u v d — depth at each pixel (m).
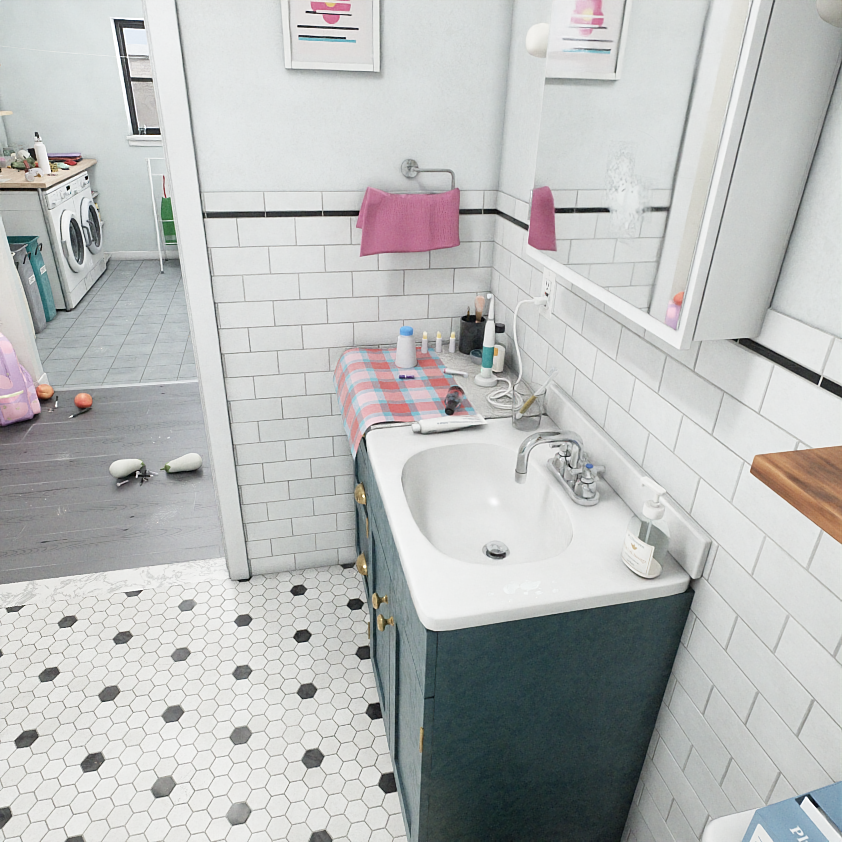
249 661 1.892
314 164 1.656
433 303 1.904
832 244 0.746
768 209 0.778
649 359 1.127
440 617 0.946
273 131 1.599
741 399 0.909
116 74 5.422
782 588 0.862
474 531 1.369
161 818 1.482
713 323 0.837
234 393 1.893
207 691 1.793
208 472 2.804
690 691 1.089
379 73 1.593
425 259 1.836
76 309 4.753
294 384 1.923
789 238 0.804
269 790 1.546
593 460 1.330
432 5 1.550
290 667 1.875
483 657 1.010
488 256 1.875
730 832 0.730
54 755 1.612
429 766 1.110
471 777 1.153
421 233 1.731
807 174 0.768
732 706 0.984
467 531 1.368
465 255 1.857
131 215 5.947
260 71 1.533
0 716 1.706
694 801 1.104
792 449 0.825
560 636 1.028
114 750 1.628
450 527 1.377
